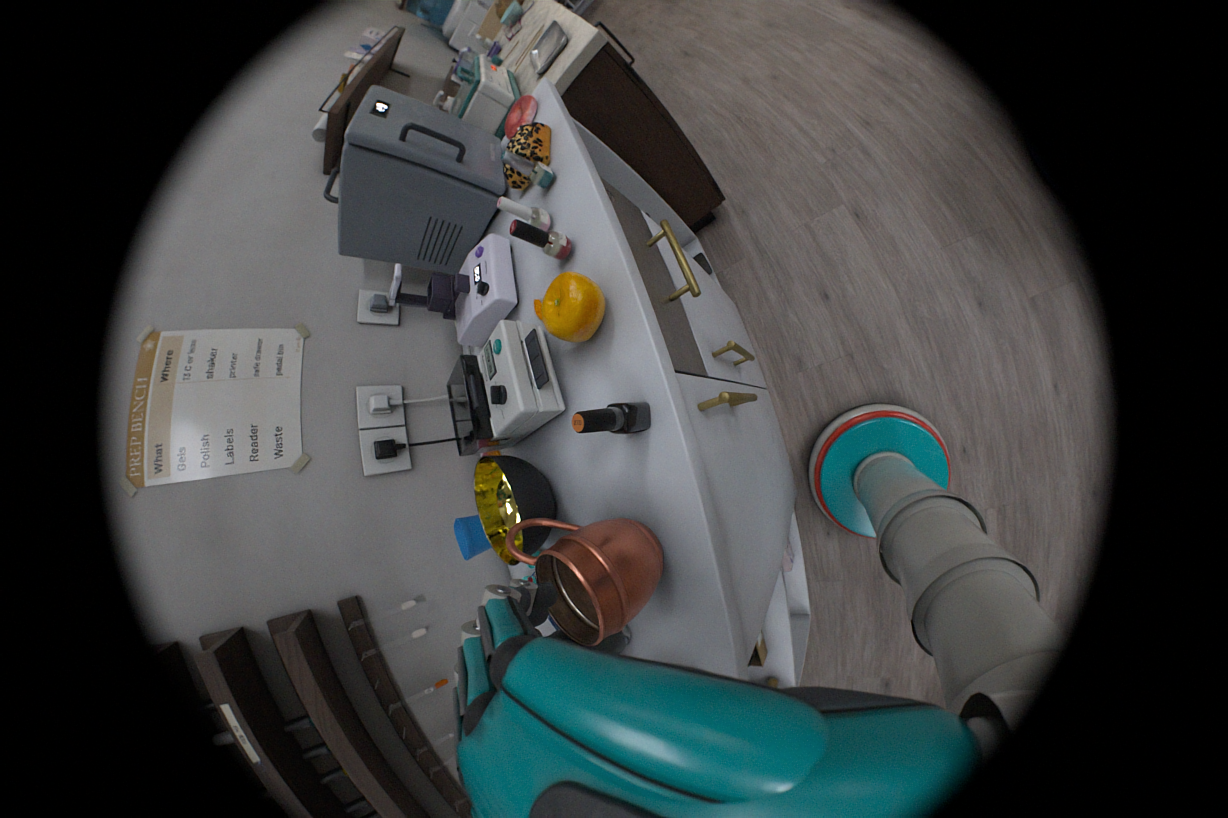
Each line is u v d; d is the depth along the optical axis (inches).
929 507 9.13
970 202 11.35
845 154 19.22
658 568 7.75
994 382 13.67
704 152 31.60
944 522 7.48
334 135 11.01
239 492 8.30
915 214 16.18
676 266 15.40
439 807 8.07
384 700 9.86
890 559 10.52
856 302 23.18
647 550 7.65
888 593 21.76
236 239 8.52
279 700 5.88
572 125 10.46
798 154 23.04
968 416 16.03
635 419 7.98
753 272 30.98
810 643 28.24
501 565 19.27
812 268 25.86
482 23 24.71
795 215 25.69
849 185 20.24
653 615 9.38
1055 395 8.60
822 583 27.80
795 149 23.06
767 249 29.12
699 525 7.78
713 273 31.39
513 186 12.42
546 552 7.09
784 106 21.73
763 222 28.65
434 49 26.11
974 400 15.44
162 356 5.12
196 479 6.41
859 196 19.89
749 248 30.70
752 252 30.54
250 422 9.44
